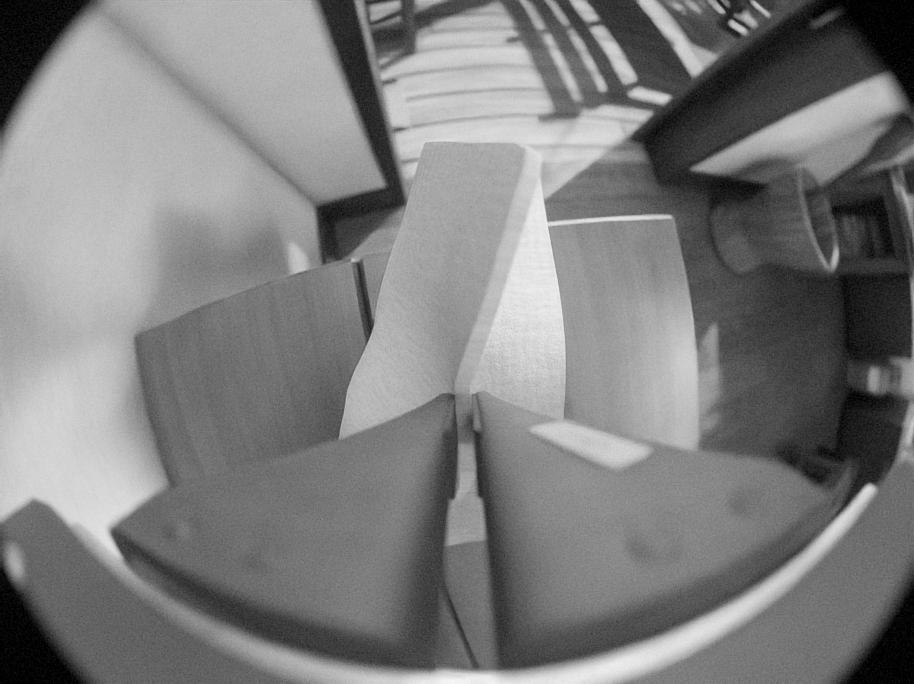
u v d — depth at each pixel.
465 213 0.080
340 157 0.586
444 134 0.938
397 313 0.116
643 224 0.191
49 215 0.064
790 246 0.628
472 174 0.076
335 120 0.449
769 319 1.084
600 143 0.972
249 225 0.438
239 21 0.152
